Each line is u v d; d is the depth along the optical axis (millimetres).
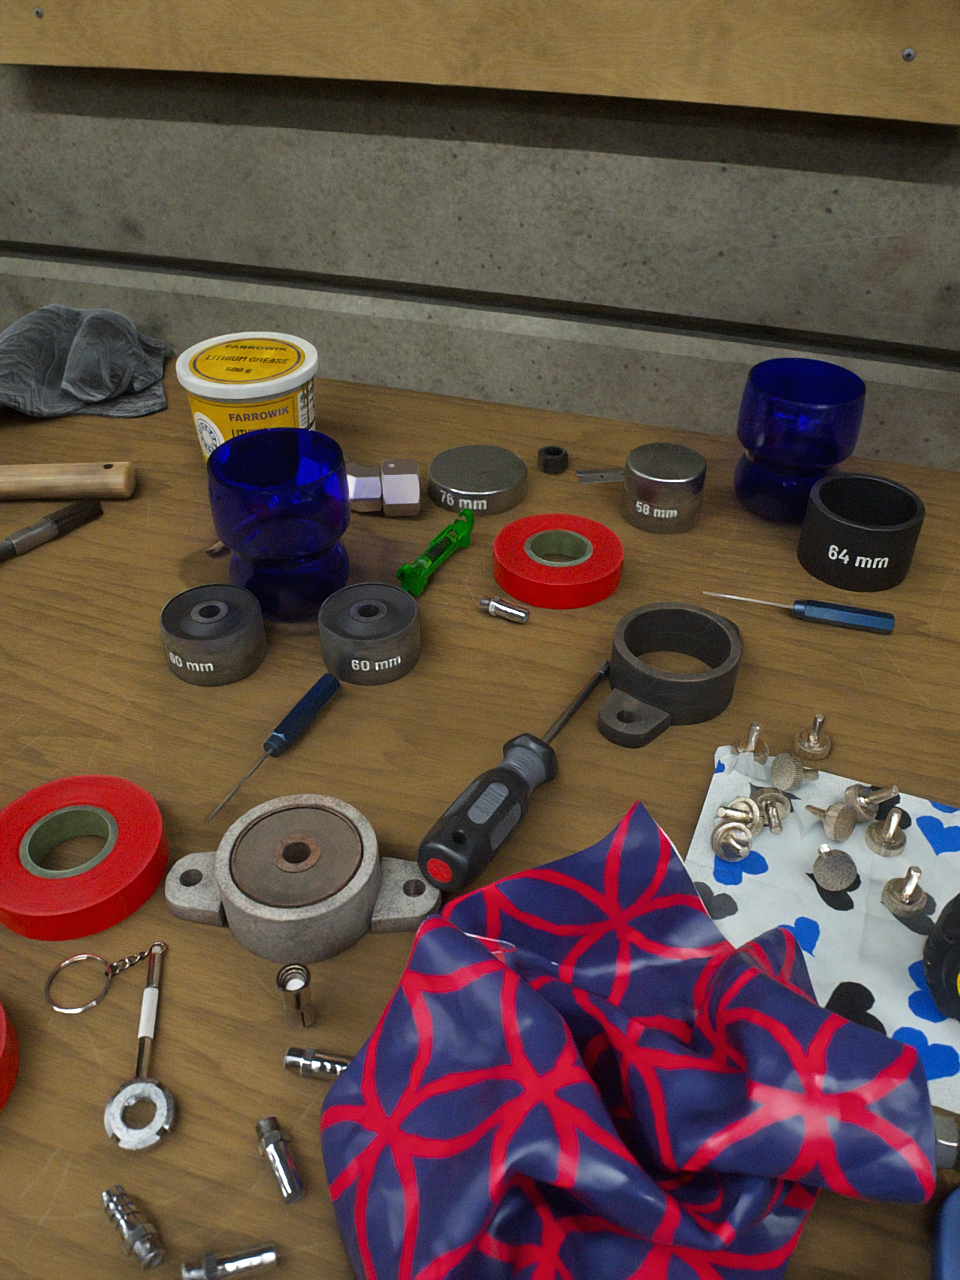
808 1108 320
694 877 493
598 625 653
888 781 546
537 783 522
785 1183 347
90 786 512
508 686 606
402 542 728
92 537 731
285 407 752
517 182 794
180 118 845
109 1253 359
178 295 949
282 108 814
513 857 505
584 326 859
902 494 694
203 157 860
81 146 887
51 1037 426
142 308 970
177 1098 406
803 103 670
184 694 598
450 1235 308
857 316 776
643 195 771
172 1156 387
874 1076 328
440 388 925
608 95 704
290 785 542
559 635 645
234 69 771
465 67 721
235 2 740
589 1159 314
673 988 434
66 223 939
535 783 518
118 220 921
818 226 746
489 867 500
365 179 829
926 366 793
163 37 772
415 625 602
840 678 613
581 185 781
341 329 919
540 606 666
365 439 851
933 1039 425
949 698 599
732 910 478
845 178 721
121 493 761
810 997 420
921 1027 430
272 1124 387
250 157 847
